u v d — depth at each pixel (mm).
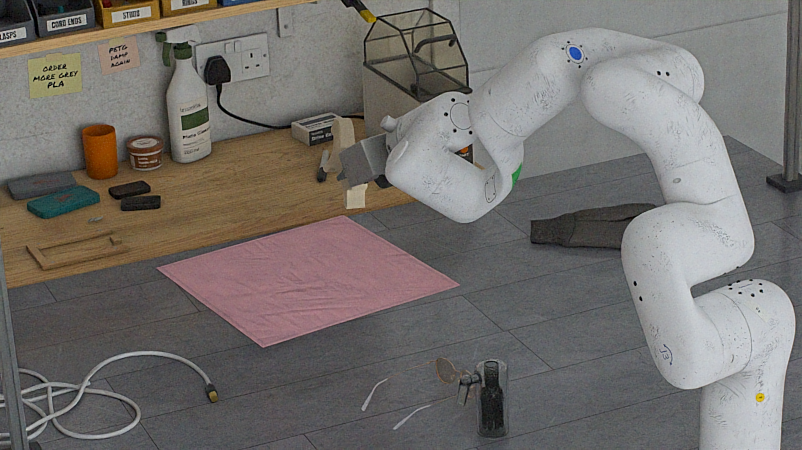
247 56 3681
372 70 3580
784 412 2593
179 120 3570
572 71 2275
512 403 2652
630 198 3293
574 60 2278
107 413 2671
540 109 2306
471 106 2367
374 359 2789
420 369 2755
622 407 2628
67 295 3029
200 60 3642
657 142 2165
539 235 3136
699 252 2122
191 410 2670
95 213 3405
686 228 2120
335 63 3779
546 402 2650
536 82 2281
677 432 2558
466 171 2476
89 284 3064
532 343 2814
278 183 3497
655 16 4074
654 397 2649
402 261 3093
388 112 3555
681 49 2273
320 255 3127
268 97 3741
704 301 2141
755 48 4219
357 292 2994
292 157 3612
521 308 2922
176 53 3545
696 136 2156
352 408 2658
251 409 2666
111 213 3402
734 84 4227
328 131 3674
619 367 2734
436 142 2468
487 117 2345
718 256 2140
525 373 2730
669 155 2164
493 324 2876
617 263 3054
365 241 3171
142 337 2884
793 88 3236
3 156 3544
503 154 2384
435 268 3066
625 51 2323
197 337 2877
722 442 2206
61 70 3535
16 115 3528
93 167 3543
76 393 2728
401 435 2584
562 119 4060
